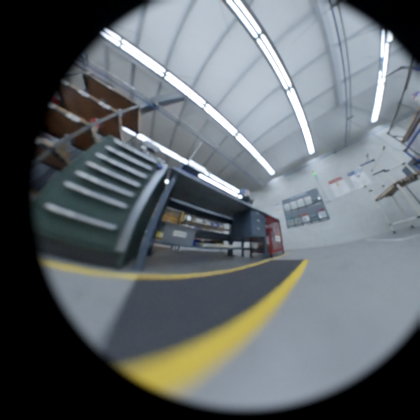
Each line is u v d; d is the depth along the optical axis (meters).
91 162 0.247
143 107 1.313
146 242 0.434
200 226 2.545
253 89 2.843
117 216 0.333
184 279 0.392
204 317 0.160
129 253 0.375
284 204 3.263
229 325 0.143
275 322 0.154
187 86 1.316
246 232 1.384
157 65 0.801
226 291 0.332
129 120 0.634
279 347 0.083
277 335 0.112
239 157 6.265
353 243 1.196
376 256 0.355
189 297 0.242
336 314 0.123
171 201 1.133
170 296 0.216
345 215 1.762
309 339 0.085
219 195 1.161
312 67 1.813
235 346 0.089
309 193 2.719
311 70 1.912
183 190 1.047
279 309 0.207
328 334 0.081
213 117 2.041
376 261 0.297
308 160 3.230
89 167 0.237
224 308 0.212
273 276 0.520
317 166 2.803
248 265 0.933
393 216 0.942
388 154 1.185
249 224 1.409
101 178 0.292
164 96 1.739
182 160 3.282
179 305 0.185
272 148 5.264
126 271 0.268
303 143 3.683
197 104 1.700
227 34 1.173
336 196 2.075
